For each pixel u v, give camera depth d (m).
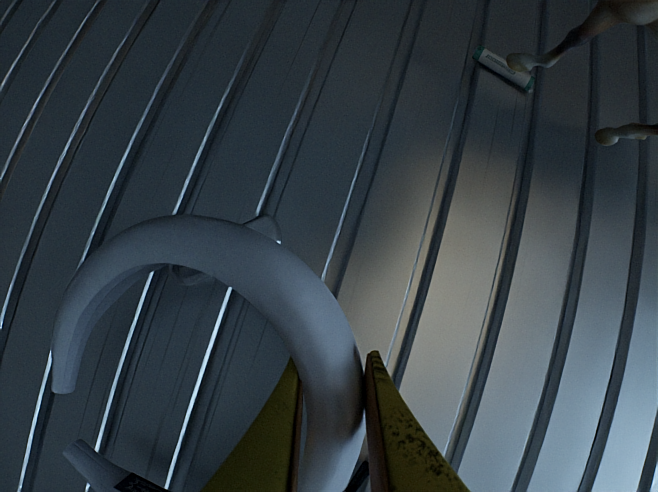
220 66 0.265
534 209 0.247
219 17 0.274
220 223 0.166
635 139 0.259
